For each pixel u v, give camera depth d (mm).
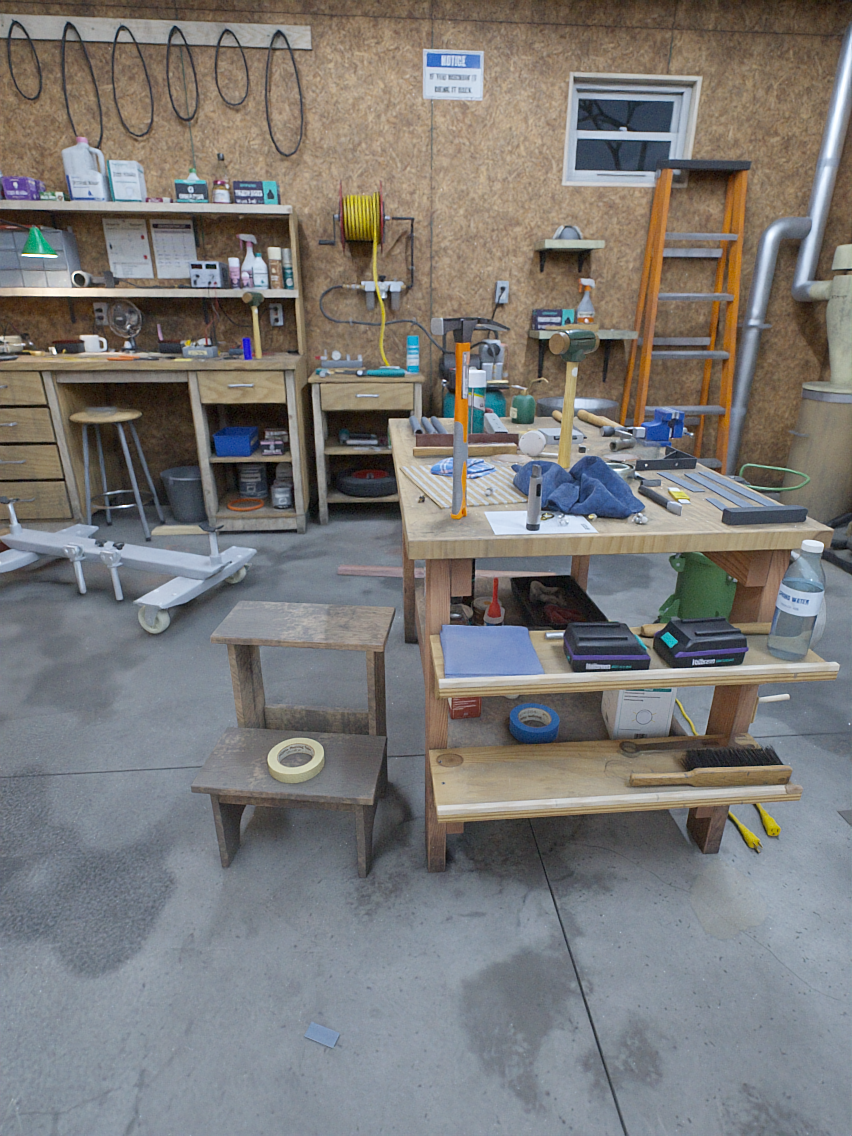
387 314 3599
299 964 1209
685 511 1205
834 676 1061
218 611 2584
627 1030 1101
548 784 1177
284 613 1466
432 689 1216
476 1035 1093
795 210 3571
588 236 3532
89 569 2982
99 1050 1068
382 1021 1113
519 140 3326
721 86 3310
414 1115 985
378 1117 982
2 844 1472
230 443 3265
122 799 1606
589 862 1432
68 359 3097
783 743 1823
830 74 3331
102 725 1886
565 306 3664
